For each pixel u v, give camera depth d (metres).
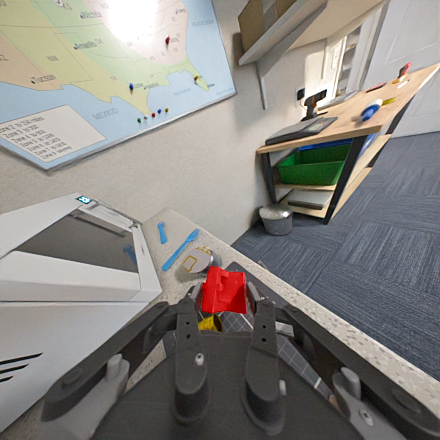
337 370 0.053
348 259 0.785
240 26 0.449
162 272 0.271
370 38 1.170
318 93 0.659
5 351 0.118
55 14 0.263
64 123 0.328
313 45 0.730
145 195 0.532
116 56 0.332
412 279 0.619
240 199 0.946
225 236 1.041
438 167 1.026
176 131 0.499
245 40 0.470
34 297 0.114
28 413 0.166
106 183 0.439
